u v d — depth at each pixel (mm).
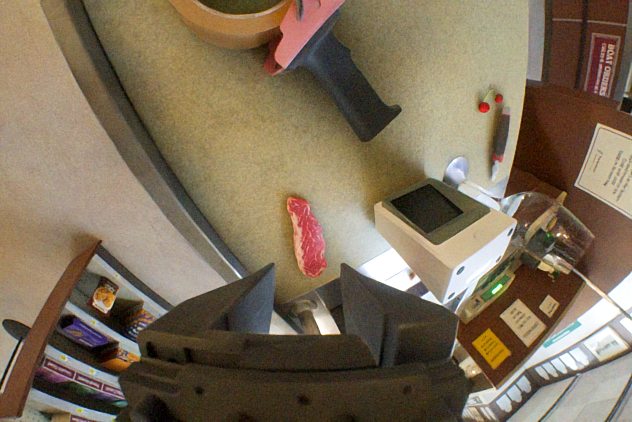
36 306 818
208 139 175
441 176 317
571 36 884
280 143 204
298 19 101
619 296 1865
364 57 181
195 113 159
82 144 630
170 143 163
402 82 209
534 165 1079
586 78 965
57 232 732
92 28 82
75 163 649
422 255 211
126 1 84
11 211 532
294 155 216
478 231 193
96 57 89
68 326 548
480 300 939
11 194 505
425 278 221
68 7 54
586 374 2447
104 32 89
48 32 316
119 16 88
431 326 51
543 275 1058
